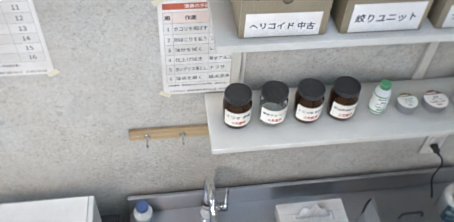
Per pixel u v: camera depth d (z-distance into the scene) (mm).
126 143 1367
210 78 1215
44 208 1314
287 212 1586
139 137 1335
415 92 1277
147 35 1084
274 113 1129
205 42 1122
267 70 1224
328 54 1211
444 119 1216
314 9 866
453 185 1557
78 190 1512
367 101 1245
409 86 1291
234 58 1160
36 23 1017
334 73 1268
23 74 1118
